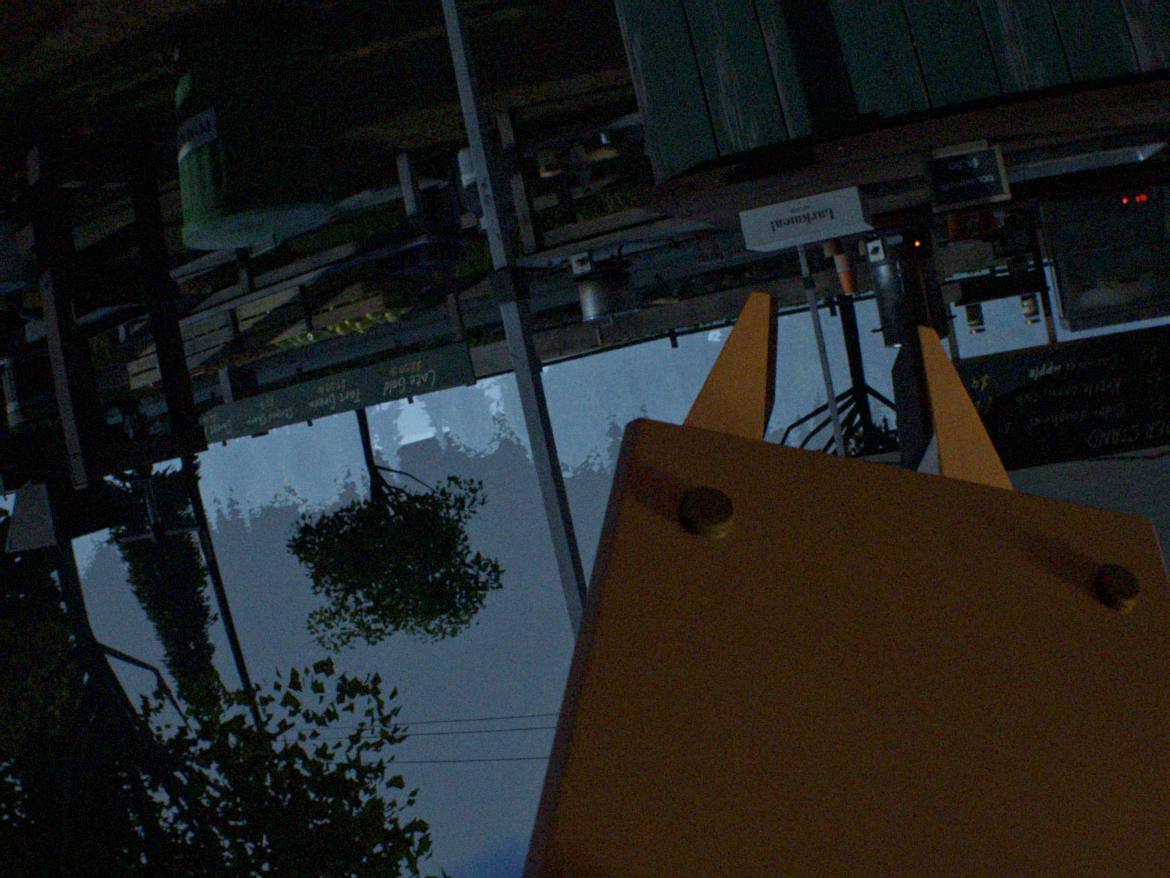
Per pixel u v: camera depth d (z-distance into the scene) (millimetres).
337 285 4422
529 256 3894
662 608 91
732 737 81
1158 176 2898
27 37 1850
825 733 82
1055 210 3244
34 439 2835
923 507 105
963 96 1374
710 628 90
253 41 2243
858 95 1439
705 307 5072
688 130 1558
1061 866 73
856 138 1410
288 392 5156
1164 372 3542
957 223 3303
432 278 7829
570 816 74
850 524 102
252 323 4670
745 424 148
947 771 80
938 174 1473
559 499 1508
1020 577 98
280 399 5188
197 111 2227
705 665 87
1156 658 91
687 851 73
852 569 97
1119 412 3650
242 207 2219
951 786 79
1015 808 77
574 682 85
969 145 1421
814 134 1479
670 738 81
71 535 2867
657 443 108
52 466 2897
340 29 2508
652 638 88
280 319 4594
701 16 1511
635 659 86
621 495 101
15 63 1950
